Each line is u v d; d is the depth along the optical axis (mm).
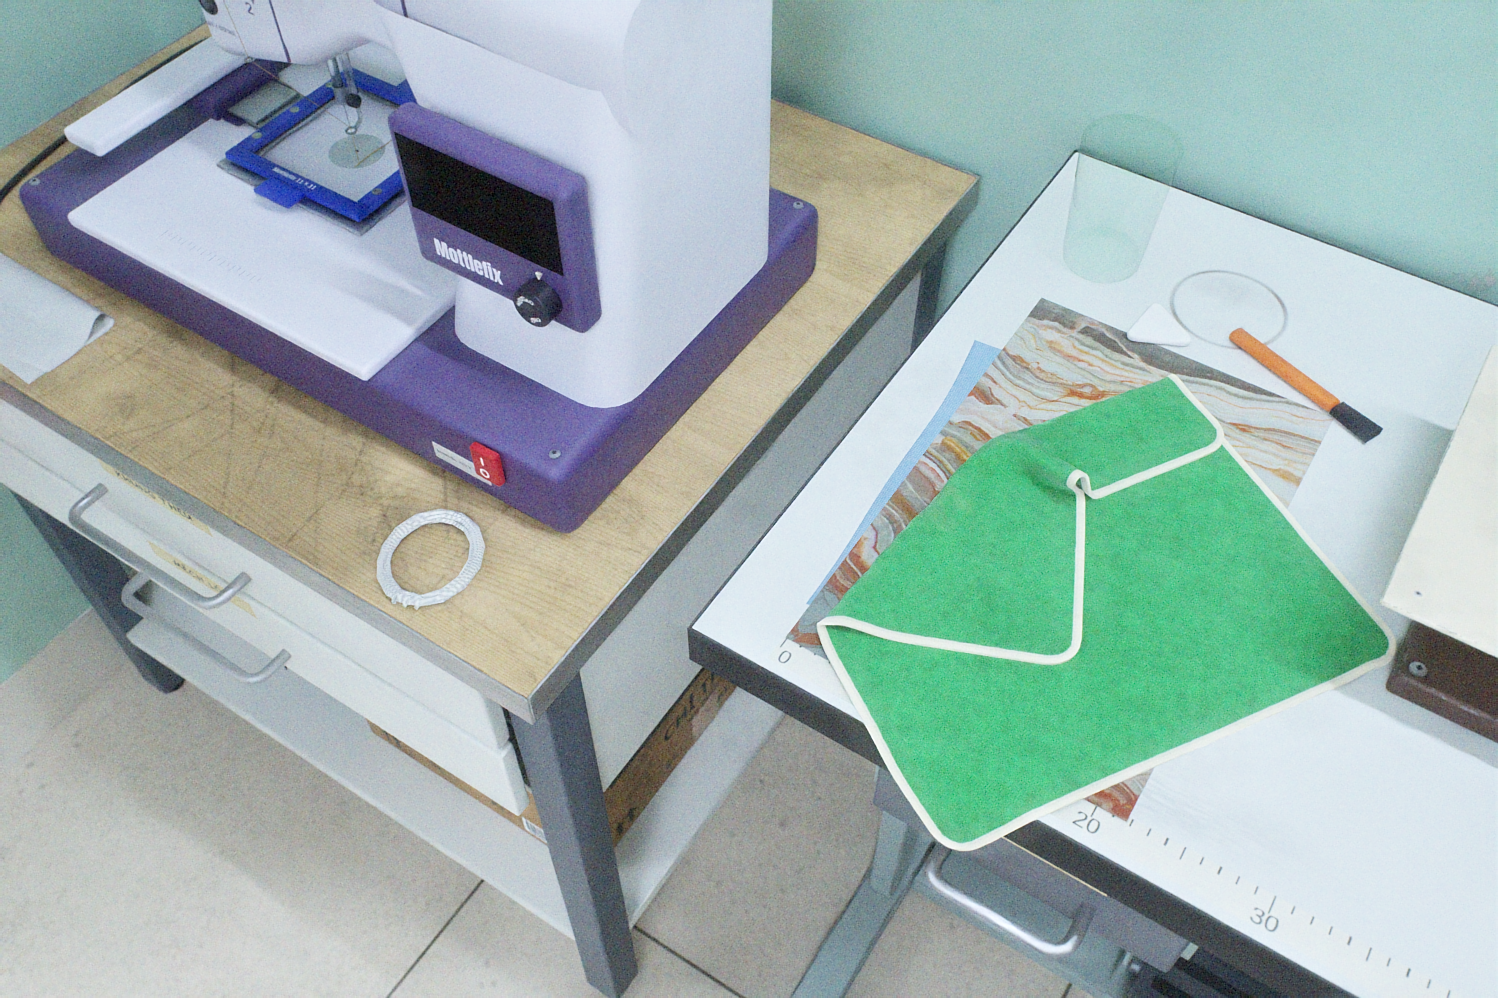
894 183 1147
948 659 778
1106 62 1030
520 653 853
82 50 1241
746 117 848
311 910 1464
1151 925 757
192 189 1007
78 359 1014
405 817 1372
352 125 1056
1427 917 687
